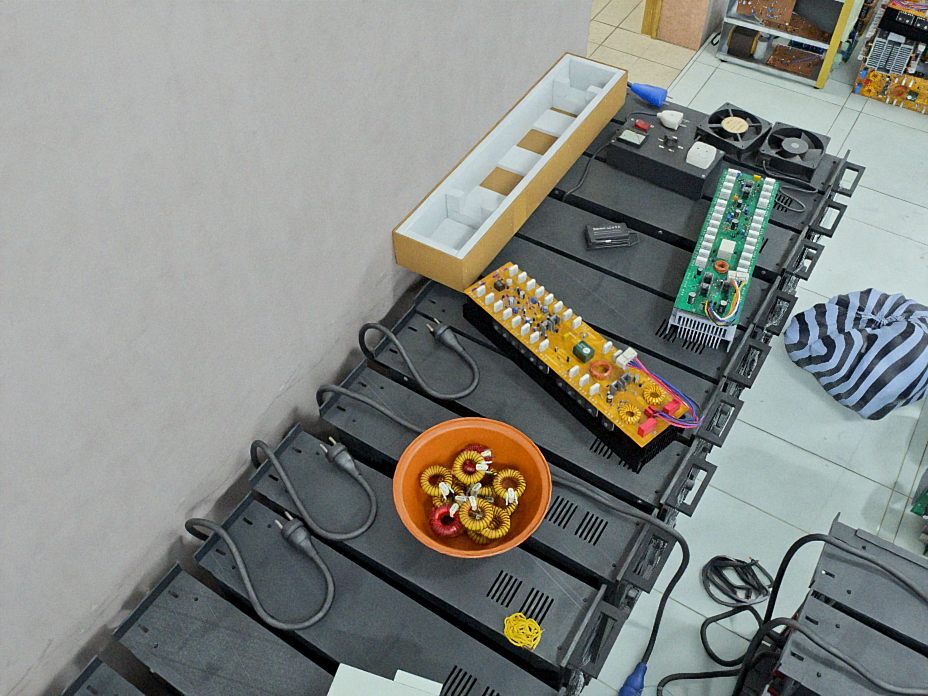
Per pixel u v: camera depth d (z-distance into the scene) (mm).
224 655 1237
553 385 1483
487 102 1754
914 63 2729
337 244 1479
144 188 1041
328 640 1247
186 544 1459
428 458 1382
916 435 2012
